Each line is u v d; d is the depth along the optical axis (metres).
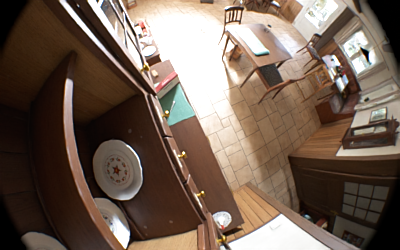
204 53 2.047
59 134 0.087
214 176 0.867
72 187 0.077
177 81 0.947
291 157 1.637
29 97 0.080
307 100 1.913
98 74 0.212
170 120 0.933
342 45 1.089
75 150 0.098
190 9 2.334
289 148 1.765
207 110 1.872
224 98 1.902
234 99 1.900
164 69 1.006
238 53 2.051
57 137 0.086
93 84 0.228
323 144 1.191
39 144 0.084
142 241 0.284
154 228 0.310
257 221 0.806
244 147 1.781
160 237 0.303
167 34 2.150
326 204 0.817
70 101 0.107
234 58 2.033
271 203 0.935
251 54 1.213
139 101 0.379
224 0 2.465
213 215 0.811
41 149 0.083
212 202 0.832
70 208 0.072
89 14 0.088
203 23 2.209
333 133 1.167
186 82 1.948
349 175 0.480
